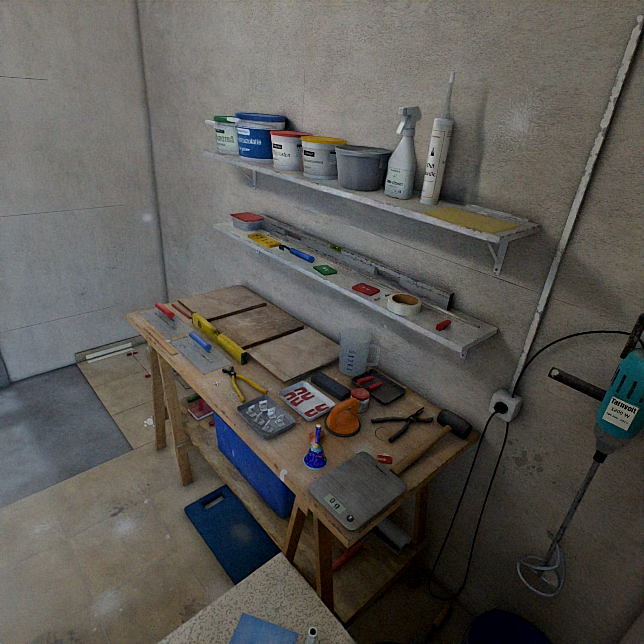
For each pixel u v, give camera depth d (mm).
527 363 1190
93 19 2233
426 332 1208
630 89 885
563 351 1128
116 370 2853
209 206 2324
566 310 1095
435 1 1134
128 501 1982
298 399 1456
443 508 1611
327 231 1681
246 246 2153
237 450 1777
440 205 1197
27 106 2195
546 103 1005
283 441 1281
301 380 1558
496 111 1093
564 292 1087
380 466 1199
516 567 1430
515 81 1042
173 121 2372
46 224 2457
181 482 2075
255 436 1291
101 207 2615
